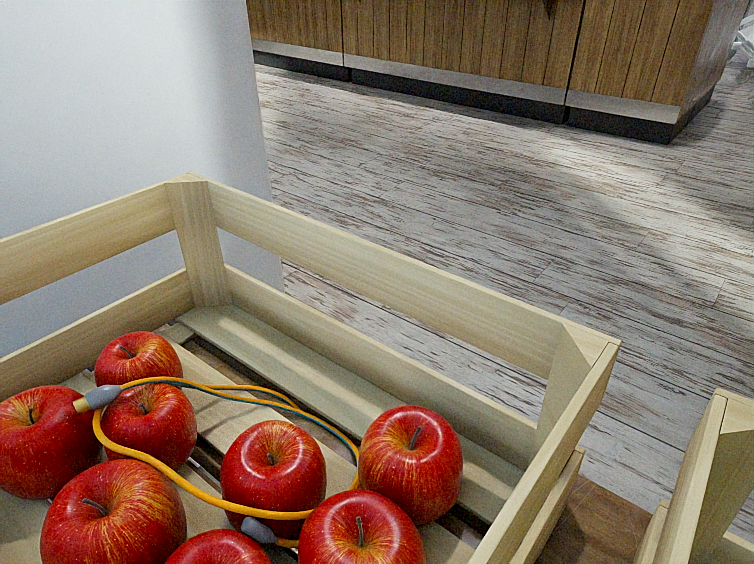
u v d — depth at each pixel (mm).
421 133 2725
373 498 318
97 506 310
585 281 1595
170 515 321
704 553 321
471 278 1612
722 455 263
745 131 2698
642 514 389
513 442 398
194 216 521
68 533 293
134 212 485
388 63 3251
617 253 1728
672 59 2330
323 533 297
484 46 2827
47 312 668
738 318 1443
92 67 611
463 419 423
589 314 1461
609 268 1653
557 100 2713
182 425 388
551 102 2736
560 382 330
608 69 2504
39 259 434
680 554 204
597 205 2020
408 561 291
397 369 448
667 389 1227
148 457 337
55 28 570
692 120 2855
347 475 403
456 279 361
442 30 2936
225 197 495
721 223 1892
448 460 345
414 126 2820
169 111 703
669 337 1379
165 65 678
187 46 692
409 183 2204
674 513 241
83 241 457
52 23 566
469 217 1946
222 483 341
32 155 594
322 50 3530
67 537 291
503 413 390
